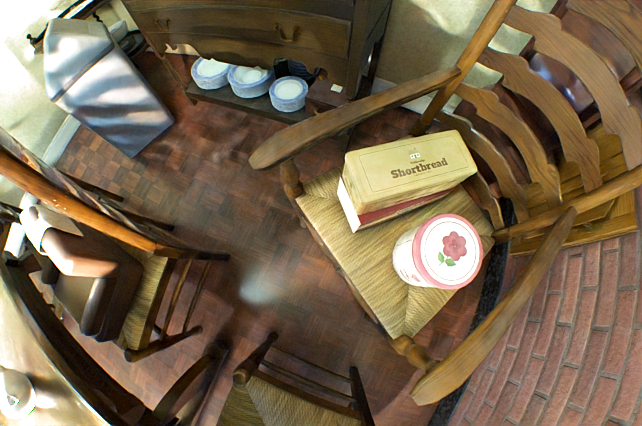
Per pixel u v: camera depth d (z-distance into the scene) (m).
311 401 0.492
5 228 0.651
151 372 0.866
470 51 0.367
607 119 0.213
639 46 0.101
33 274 0.985
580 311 0.407
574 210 0.322
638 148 0.171
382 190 0.391
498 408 0.511
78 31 0.517
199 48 0.768
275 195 1.097
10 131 0.763
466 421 0.602
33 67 0.738
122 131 0.996
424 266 0.399
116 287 0.465
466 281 0.388
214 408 0.828
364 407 0.535
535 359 0.489
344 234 0.584
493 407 0.536
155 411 0.498
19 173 0.170
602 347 0.284
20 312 0.241
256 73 1.052
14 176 0.164
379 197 0.389
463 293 0.952
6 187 0.847
